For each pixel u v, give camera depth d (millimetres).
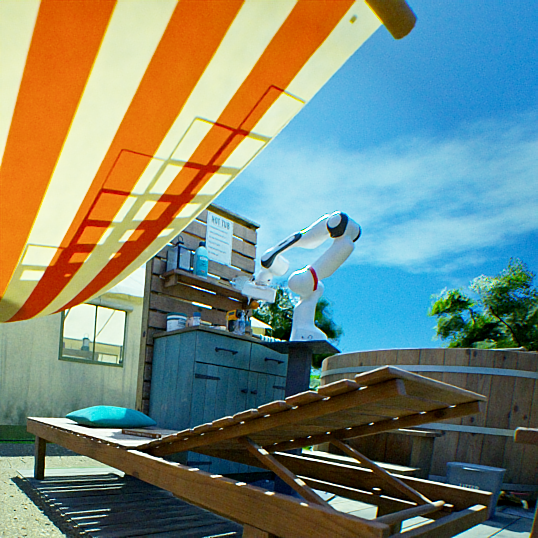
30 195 461
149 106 387
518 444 1905
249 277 2559
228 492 726
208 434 876
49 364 3620
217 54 352
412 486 908
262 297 2094
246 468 2179
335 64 387
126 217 545
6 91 341
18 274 619
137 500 1678
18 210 480
